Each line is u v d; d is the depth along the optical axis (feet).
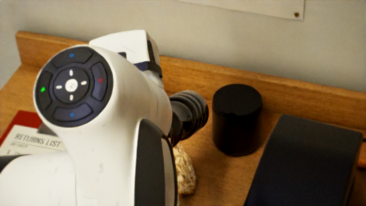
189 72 4.075
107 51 1.897
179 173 3.707
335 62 3.831
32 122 4.056
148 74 2.274
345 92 3.820
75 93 1.816
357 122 3.898
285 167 3.150
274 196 3.073
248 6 3.771
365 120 3.869
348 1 3.554
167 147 2.045
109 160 1.840
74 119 1.795
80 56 1.854
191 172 3.707
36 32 4.444
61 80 1.838
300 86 3.875
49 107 1.821
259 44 3.926
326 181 3.081
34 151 3.872
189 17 3.966
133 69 1.981
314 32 3.750
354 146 3.221
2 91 4.298
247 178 3.683
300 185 3.087
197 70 4.044
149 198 1.874
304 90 3.878
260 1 3.725
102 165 1.839
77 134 1.809
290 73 3.986
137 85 1.954
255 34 3.891
